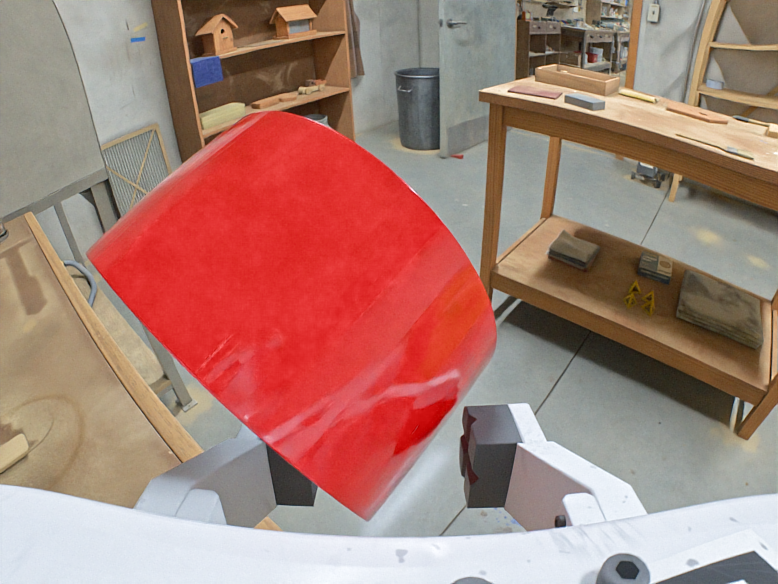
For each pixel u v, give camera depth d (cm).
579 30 522.8
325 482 7.0
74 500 5.2
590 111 108.8
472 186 274.4
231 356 6.3
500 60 316.5
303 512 114.0
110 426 28.9
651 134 98.2
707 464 112.9
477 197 261.5
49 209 200.5
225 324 6.4
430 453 128.3
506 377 150.3
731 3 209.7
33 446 26.9
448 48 267.7
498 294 186.8
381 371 7.4
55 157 82.0
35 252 52.6
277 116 8.5
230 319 6.5
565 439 128.3
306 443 6.7
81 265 188.2
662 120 107.6
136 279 6.5
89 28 178.3
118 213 102.3
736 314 126.7
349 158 7.8
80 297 42.5
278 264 6.9
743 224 235.5
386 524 110.8
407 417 8.0
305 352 6.8
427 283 7.9
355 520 112.0
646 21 245.1
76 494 24.1
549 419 134.9
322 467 6.9
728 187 92.2
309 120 8.2
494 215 148.5
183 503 6.3
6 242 56.7
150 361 142.2
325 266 7.1
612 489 6.7
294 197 7.3
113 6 182.1
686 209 249.9
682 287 144.7
